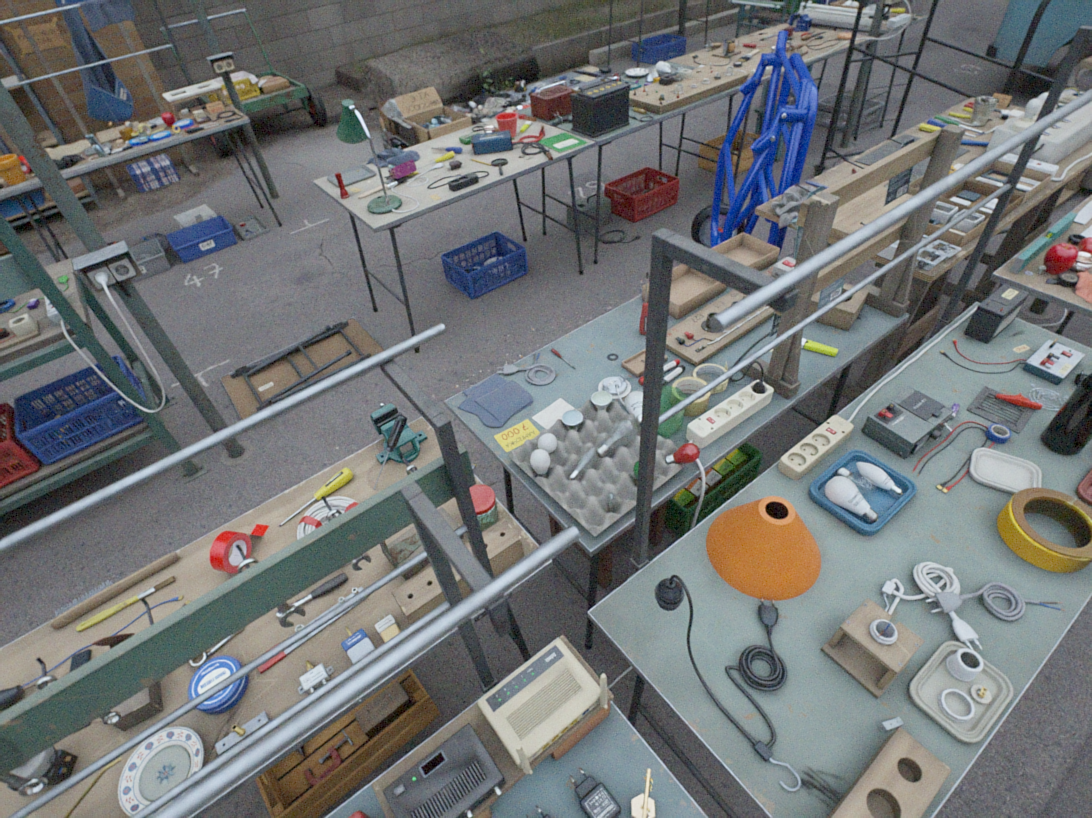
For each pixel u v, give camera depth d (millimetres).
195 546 1284
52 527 663
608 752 922
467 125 4651
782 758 884
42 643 1145
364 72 6125
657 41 6393
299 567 744
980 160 675
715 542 1135
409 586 1080
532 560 532
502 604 527
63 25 4318
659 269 668
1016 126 1954
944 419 1266
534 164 2629
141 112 4901
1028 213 2196
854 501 1153
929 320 1985
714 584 1099
